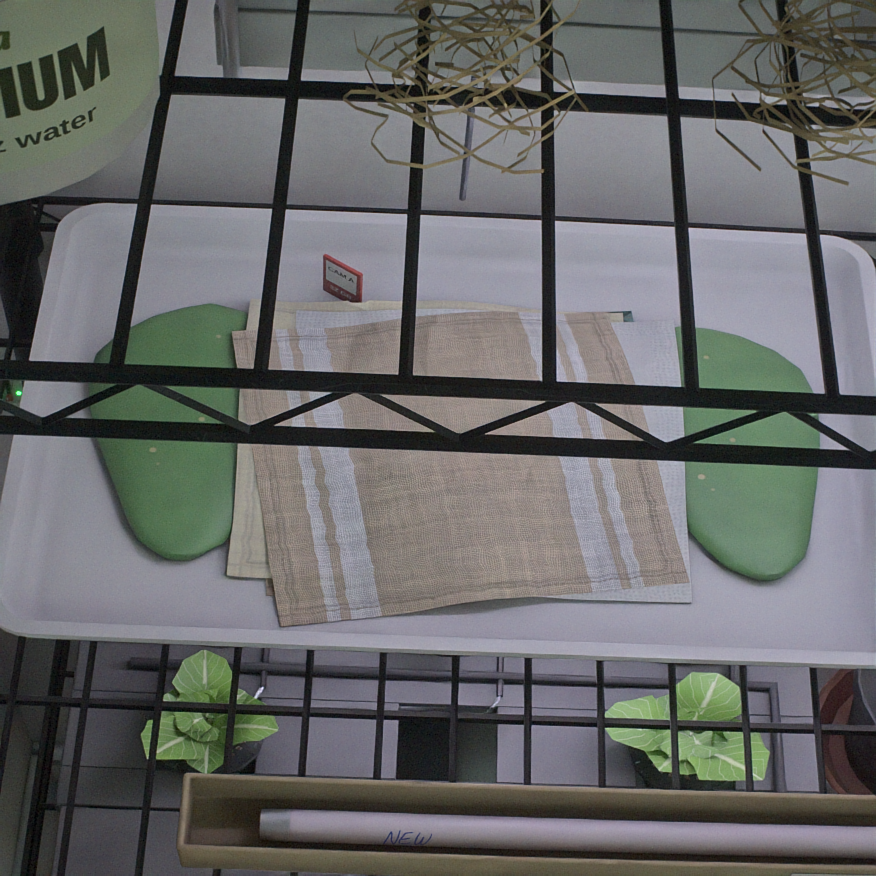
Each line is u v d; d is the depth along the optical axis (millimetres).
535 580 913
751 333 1017
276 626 900
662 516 937
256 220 1014
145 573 913
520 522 925
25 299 1111
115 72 456
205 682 1181
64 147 463
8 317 1132
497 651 869
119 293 1011
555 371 454
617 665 1231
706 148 1043
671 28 526
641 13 656
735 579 927
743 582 927
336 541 923
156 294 1012
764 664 875
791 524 936
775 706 1210
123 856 1138
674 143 499
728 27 661
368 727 1197
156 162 487
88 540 922
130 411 954
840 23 658
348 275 992
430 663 1225
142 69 469
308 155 1055
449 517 922
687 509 939
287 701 1204
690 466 951
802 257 1030
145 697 1201
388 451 944
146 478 932
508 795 840
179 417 953
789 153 1045
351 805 850
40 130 453
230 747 868
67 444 954
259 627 899
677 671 1231
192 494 928
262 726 1164
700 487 945
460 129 1034
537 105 513
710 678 1193
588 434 959
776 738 1197
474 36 441
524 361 980
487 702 1211
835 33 485
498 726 1202
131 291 461
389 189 1081
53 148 461
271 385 450
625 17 658
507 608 912
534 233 1019
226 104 1018
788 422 971
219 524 920
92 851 1139
